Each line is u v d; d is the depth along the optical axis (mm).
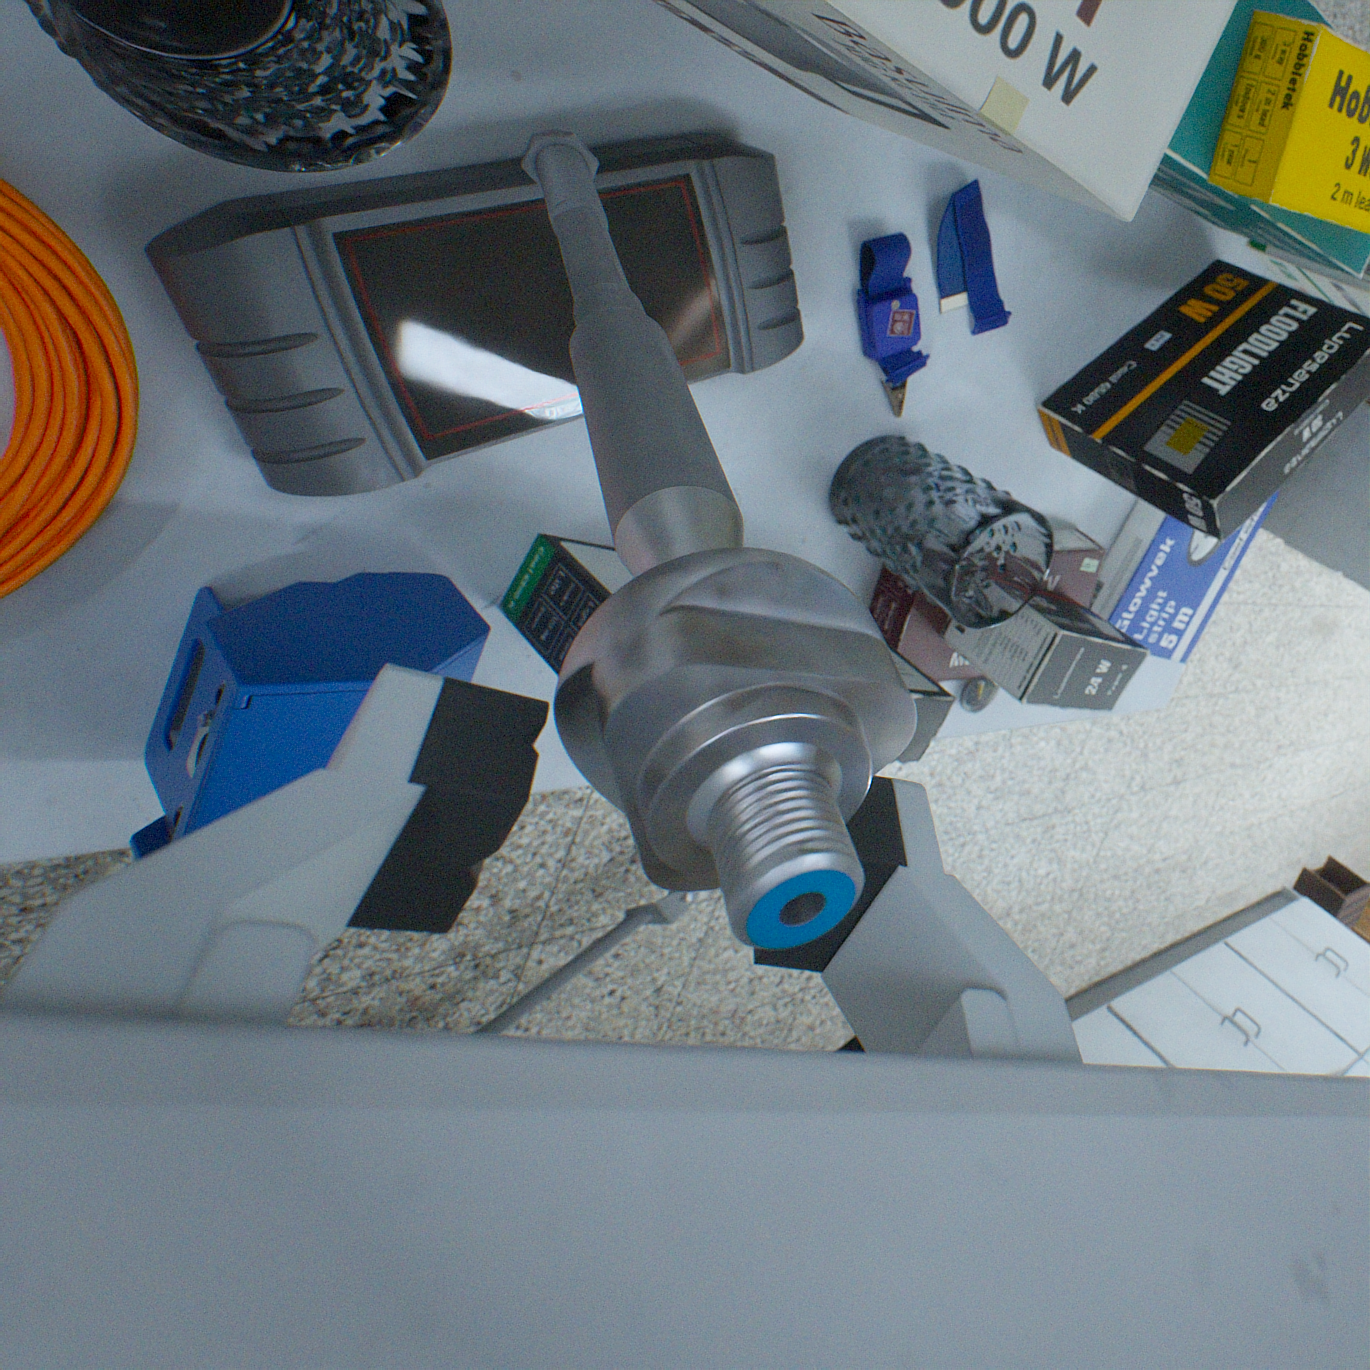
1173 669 1123
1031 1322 73
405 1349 52
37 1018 55
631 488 140
